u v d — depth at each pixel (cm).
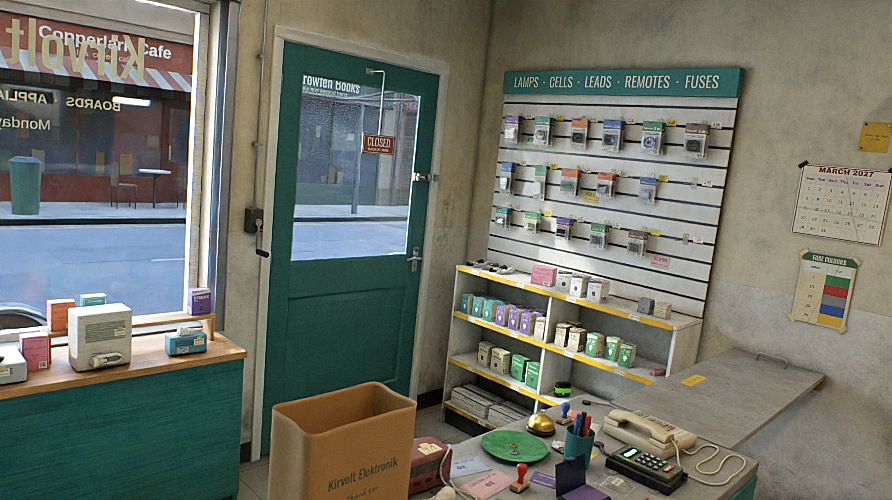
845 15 243.4
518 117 351.0
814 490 258.2
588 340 306.7
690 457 165.7
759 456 274.1
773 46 263.5
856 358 245.7
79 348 212.5
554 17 343.4
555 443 162.3
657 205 301.8
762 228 270.1
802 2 254.4
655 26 301.5
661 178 299.7
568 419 180.2
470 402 363.1
